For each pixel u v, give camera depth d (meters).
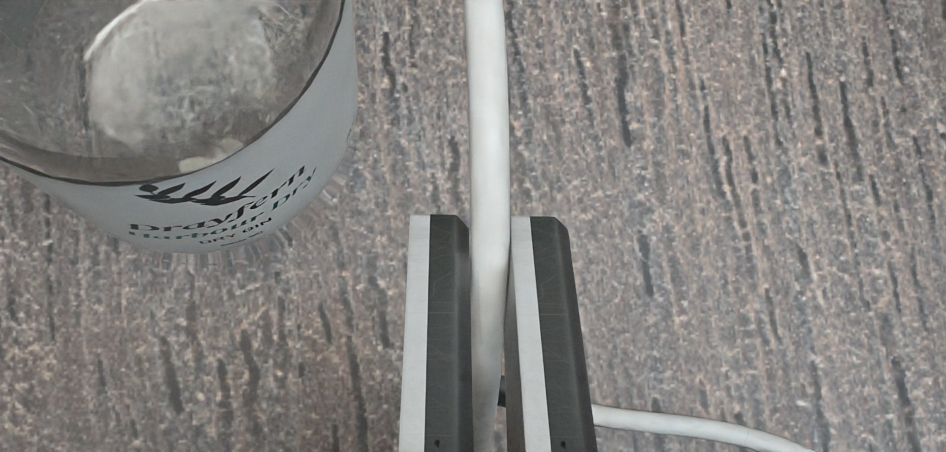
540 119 0.364
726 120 0.368
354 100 0.313
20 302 0.344
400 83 0.363
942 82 0.375
